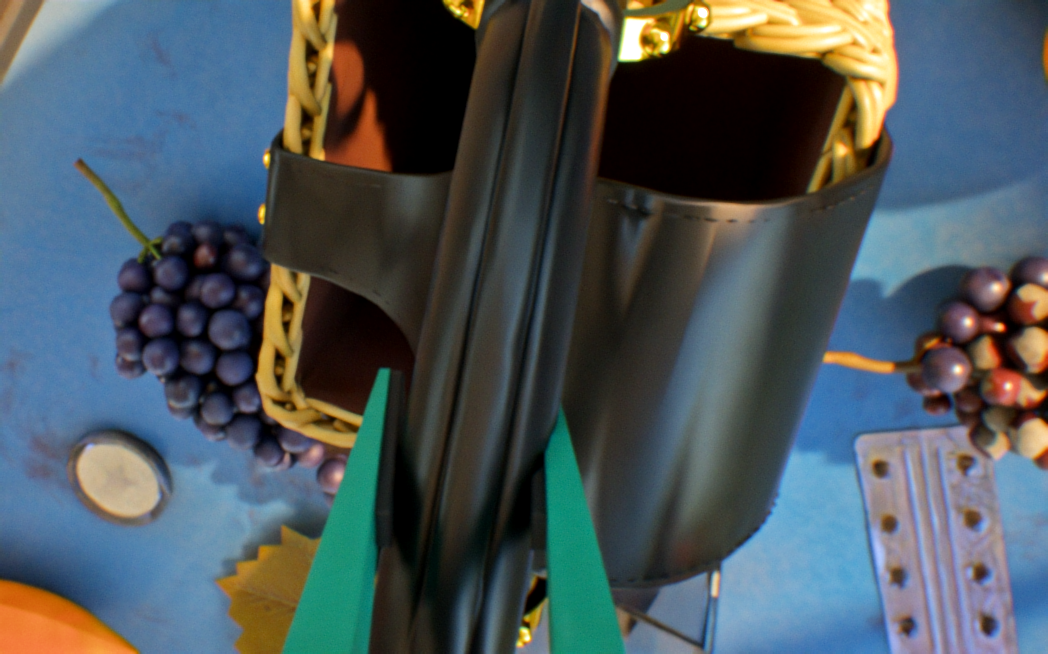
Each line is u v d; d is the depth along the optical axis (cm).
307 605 16.6
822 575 53.9
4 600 63.8
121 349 50.8
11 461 63.3
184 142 53.0
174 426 59.6
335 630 16.2
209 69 51.3
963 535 51.3
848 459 51.3
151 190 54.4
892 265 47.4
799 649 55.8
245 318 51.2
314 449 53.0
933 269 47.1
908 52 44.1
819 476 51.9
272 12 49.6
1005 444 45.2
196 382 51.2
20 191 56.2
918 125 45.0
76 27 52.1
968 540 51.4
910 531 51.9
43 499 63.8
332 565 17.2
